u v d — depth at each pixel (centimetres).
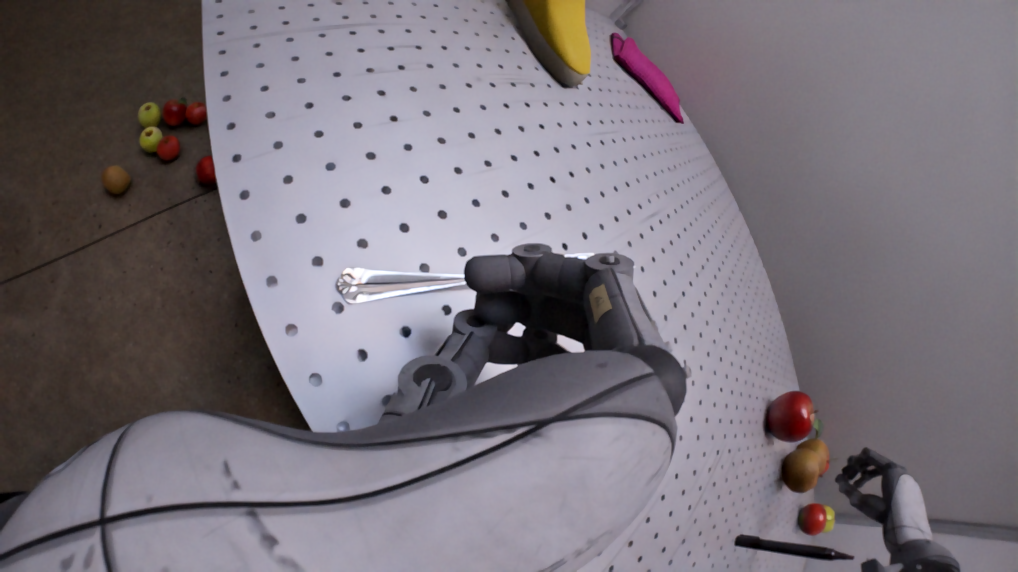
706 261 35.6
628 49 42.5
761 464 32.7
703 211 40.2
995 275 17.7
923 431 28.9
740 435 30.4
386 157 17.6
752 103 43.0
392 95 19.1
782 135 41.2
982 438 19.9
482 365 11.9
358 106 17.5
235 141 12.8
